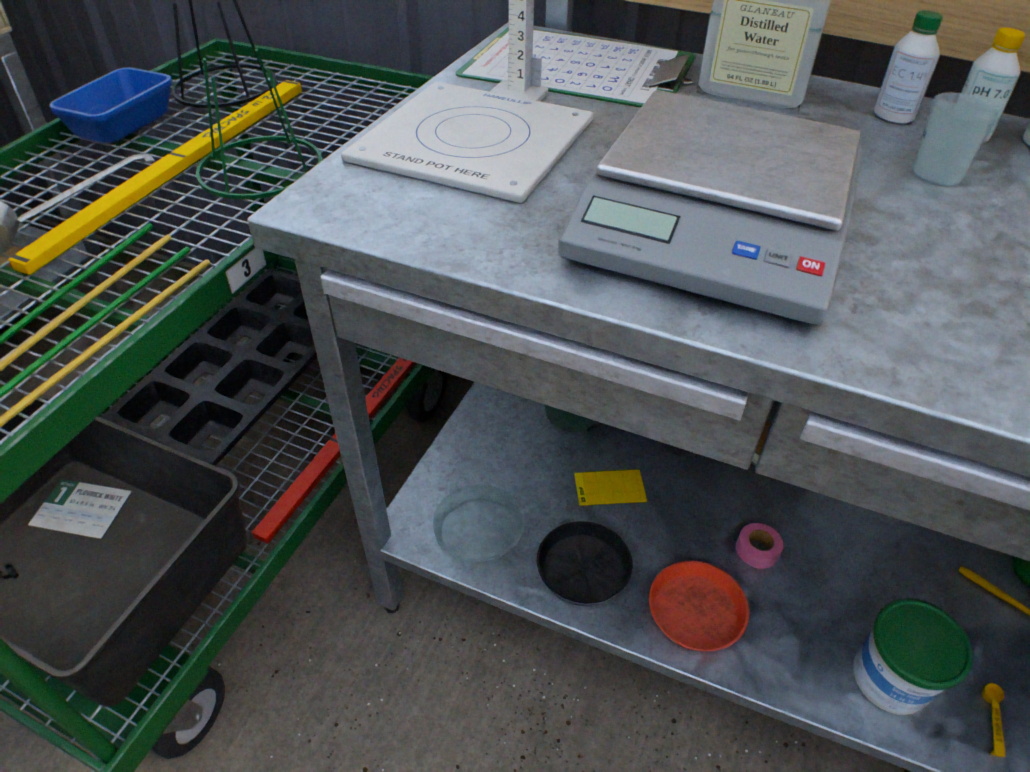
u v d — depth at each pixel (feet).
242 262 3.047
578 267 2.408
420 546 4.158
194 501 4.139
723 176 2.380
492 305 2.382
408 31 4.672
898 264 2.453
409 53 4.770
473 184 2.713
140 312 2.800
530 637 4.603
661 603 3.913
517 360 2.648
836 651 3.727
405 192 2.735
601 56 3.697
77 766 3.980
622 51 3.752
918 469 2.085
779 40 3.120
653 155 2.474
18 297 5.737
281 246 2.620
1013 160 3.024
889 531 4.258
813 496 4.438
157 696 3.578
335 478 4.389
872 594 3.962
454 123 3.065
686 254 2.262
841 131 2.641
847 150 2.534
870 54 3.730
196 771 3.988
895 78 3.128
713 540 4.208
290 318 5.260
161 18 5.454
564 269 2.399
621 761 4.072
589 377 2.554
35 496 4.299
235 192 6.437
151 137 3.916
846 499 2.428
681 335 2.172
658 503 4.392
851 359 2.107
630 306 2.266
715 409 2.260
